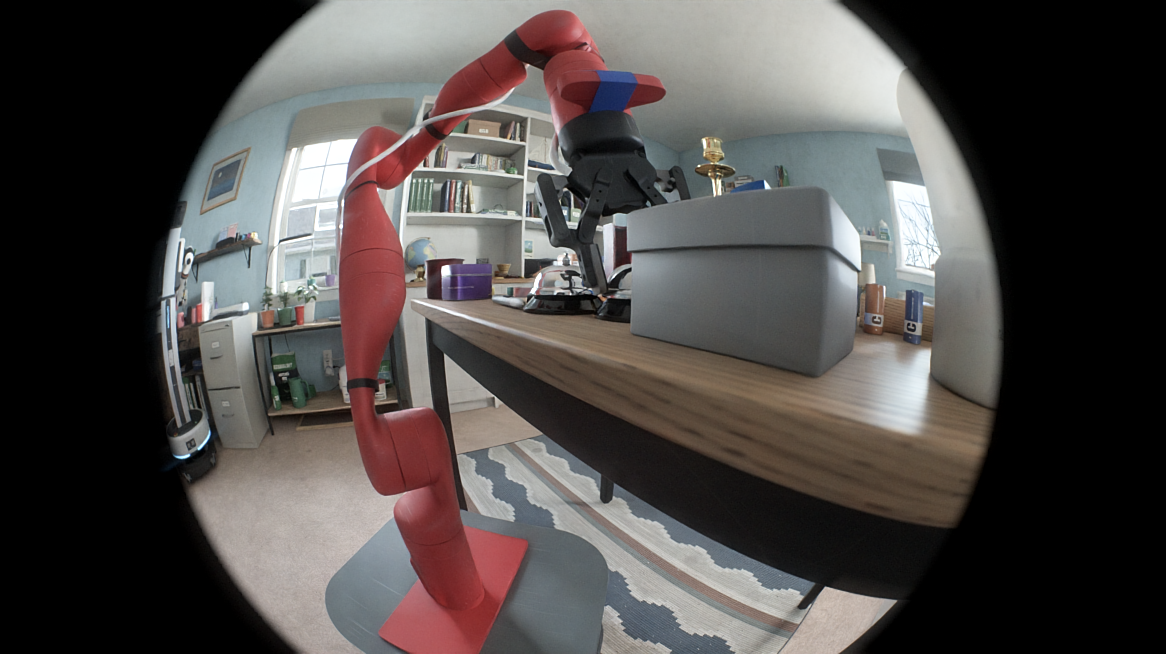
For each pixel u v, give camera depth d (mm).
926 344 151
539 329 201
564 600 380
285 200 1276
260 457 850
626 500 1092
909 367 90
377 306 295
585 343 157
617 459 189
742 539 116
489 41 1286
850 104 1126
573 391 152
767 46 991
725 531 124
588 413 209
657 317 164
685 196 263
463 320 293
